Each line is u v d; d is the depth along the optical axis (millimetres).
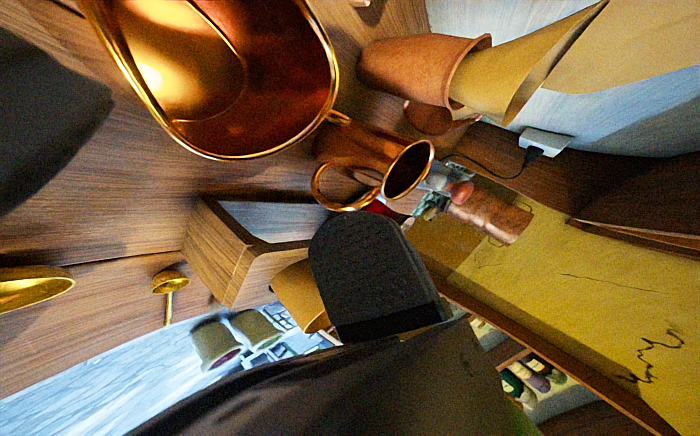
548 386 1080
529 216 970
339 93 244
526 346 1035
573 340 1097
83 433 1802
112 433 2080
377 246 90
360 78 237
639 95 271
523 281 1195
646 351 1011
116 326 243
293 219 328
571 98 294
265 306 2436
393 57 192
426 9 238
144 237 197
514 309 1218
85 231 163
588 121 335
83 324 218
